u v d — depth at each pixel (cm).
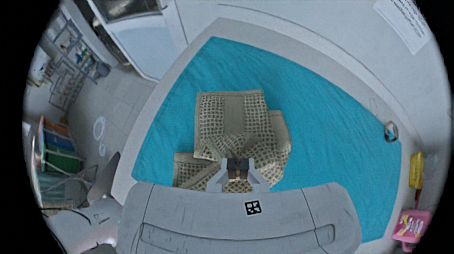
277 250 5.6
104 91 125.4
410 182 17.3
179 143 22.1
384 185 19.5
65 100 95.9
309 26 26.5
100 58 117.6
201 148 20.2
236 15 31.4
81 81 128.1
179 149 21.8
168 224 6.7
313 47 31.0
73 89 112.6
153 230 6.1
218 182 11.4
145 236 5.5
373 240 13.8
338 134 23.6
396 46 12.0
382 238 13.0
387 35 12.3
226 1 28.4
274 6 25.5
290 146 21.1
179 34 47.2
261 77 26.6
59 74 61.3
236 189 18.3
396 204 16.6
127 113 116.9
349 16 16.7
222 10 30.8
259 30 31.9
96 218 13.6
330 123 24.2
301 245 5.6
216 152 17.6
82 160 93.6
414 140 24.0
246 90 25.5
